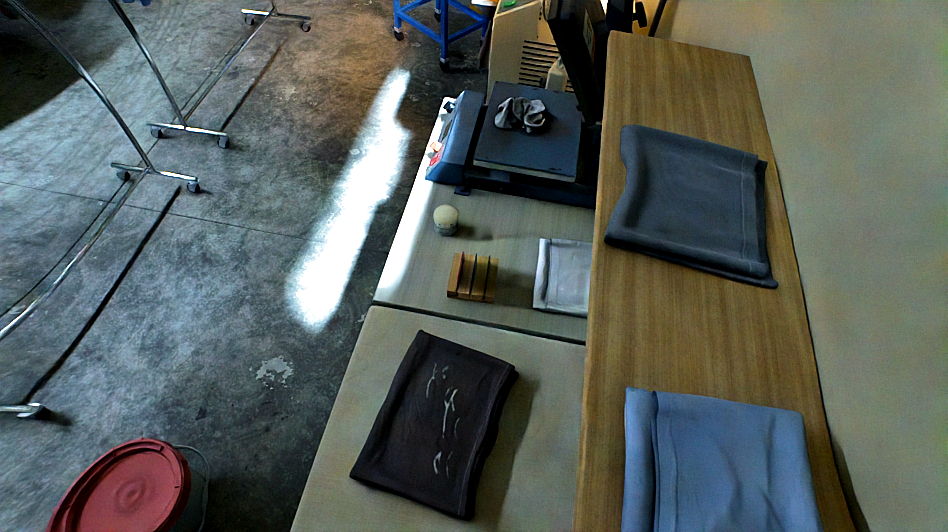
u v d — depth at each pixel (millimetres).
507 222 1272
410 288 1147
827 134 548
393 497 901
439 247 1217
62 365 1890
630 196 582
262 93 2842
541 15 1671
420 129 2737
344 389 1007
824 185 539
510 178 1295
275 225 2321
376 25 3279
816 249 535
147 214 2320
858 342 443
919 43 460
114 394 1837
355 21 3296
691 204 590
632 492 393
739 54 801
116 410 1805
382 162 2583
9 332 1812
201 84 2871
